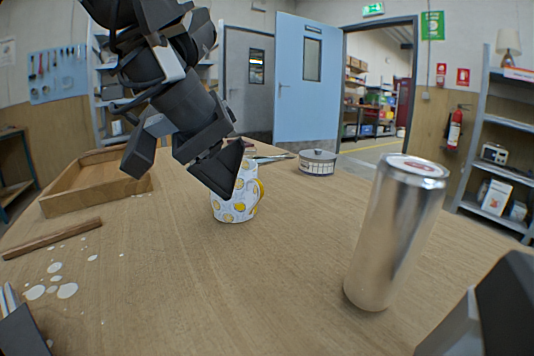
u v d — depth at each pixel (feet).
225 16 8.174
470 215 4.568
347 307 0.540
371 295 0.468
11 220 3.172
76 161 1.583
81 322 0.366
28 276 0.418
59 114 5.394
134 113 7.504
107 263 0.629
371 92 17.533
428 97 5.869
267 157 1.990
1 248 0.462
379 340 0.415
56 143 5.626
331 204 1.194
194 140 0.625
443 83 5.219
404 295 0.549
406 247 0.385
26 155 4.584
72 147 6.157
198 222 0.981
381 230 0.416
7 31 2.467
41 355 0.173
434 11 4.537
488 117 3.477
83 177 1.423
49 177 5.713
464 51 4.284
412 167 0.390
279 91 7.896
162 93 0.556
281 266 0.725
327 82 8.723
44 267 0.496
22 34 3.041
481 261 0.608
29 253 0.525
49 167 5.631
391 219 0.391
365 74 16.146
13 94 3.684
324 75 8.522
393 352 0.370
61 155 5.901
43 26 3.562
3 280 0.330
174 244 0.806
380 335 0.429
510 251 0.172
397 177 0.367
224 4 7.868
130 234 0.830
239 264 0.728
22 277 0.398
